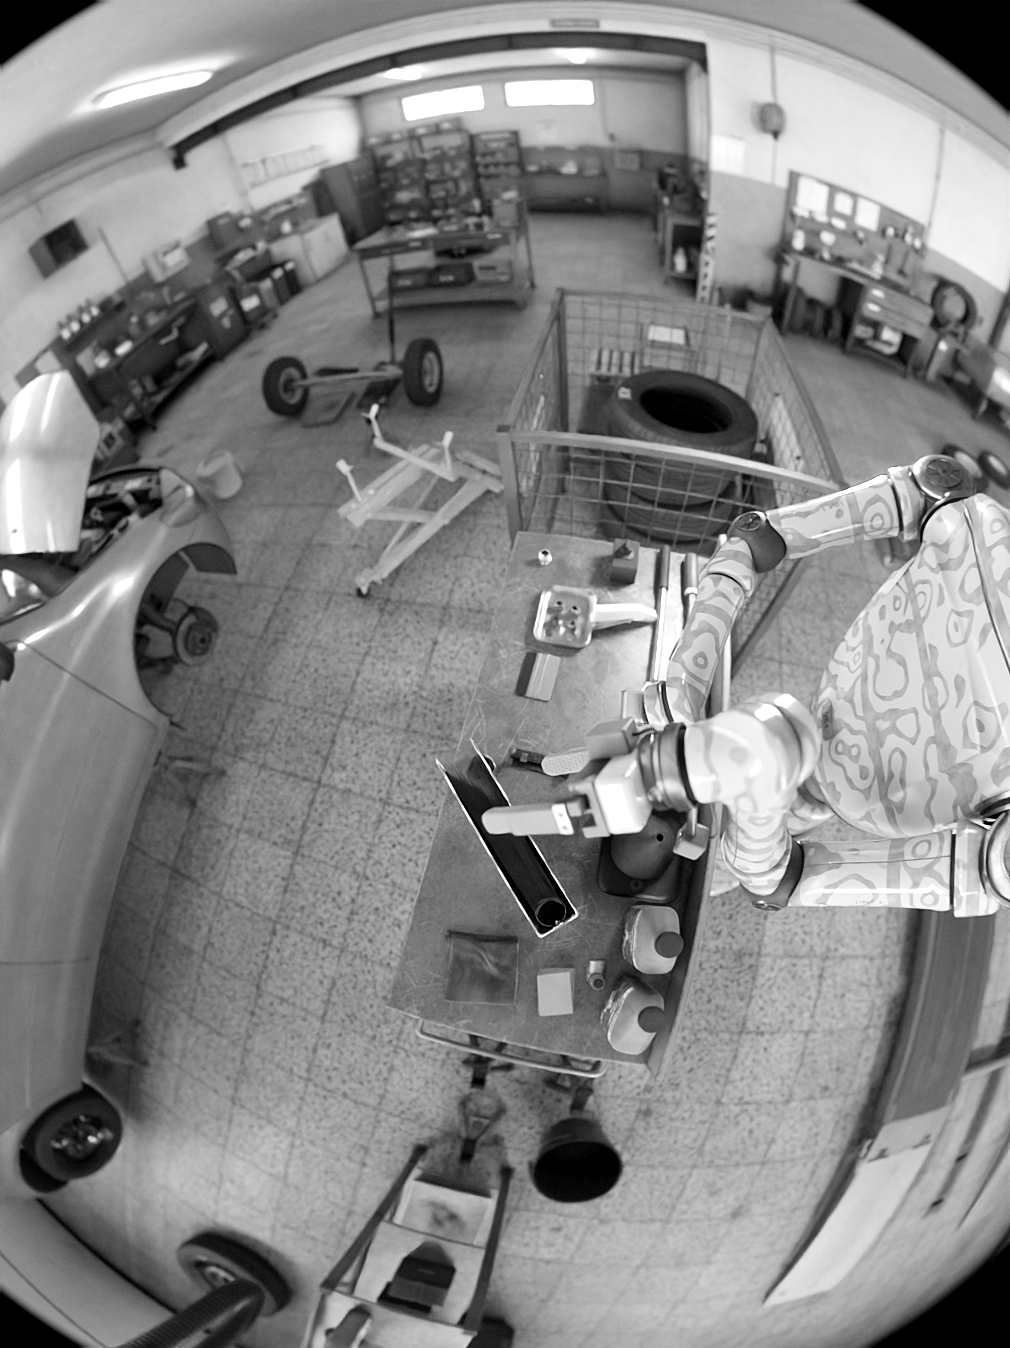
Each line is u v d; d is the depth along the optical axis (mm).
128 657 1320
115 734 1319
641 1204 928
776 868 408
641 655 970
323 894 1654
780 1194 795
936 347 2371
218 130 2123
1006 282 1254
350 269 5213
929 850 312
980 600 310
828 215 2015
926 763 373
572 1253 838
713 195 2394
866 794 484
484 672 1003
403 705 1956
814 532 531
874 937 1237
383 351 3458
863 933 1258
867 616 547
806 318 3005
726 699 809
